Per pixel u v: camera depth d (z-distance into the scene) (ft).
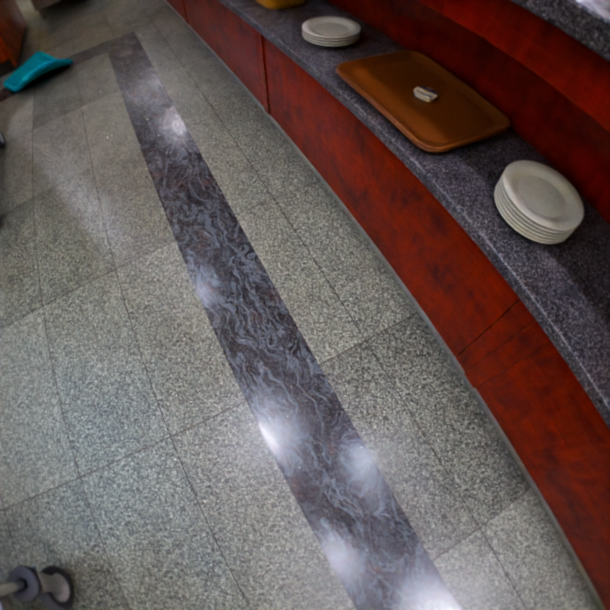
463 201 2.152
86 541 2.561
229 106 5.018
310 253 3.792
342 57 2.971
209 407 3.111
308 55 2.995
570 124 2.019
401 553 2.528
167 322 3.481
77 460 2.881
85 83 5.725
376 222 3.434
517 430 2.609
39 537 2.544
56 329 3.469
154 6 7.422
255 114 4.897
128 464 2.880
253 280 3.665
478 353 2.756
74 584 2.380
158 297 3.607
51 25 7.699
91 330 3.457
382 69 2.793
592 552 2.070
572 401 1.920
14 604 2.234
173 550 2.564
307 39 3.056
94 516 2.664
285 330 3.421
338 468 2.862
